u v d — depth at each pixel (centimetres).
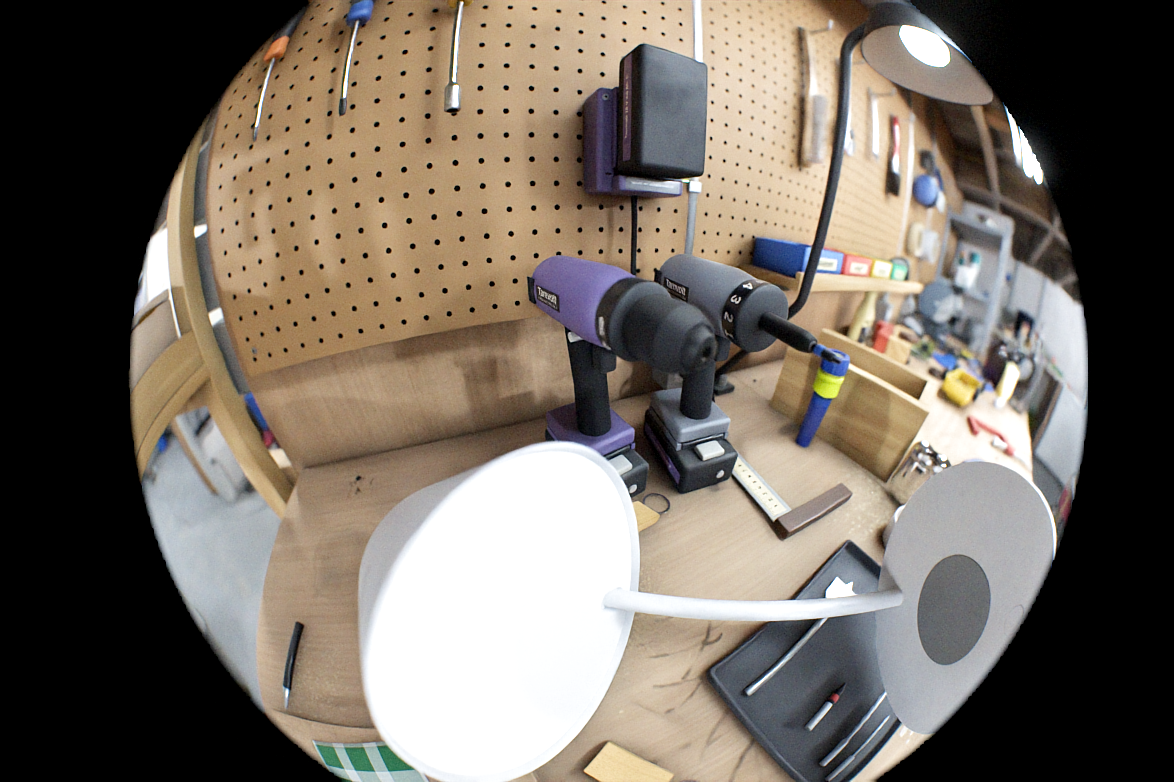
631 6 19.2
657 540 27.0
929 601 10.0
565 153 26.7
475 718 7.5
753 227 40.3
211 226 12.0
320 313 23.4
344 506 26.8
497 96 21.2
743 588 22.1
